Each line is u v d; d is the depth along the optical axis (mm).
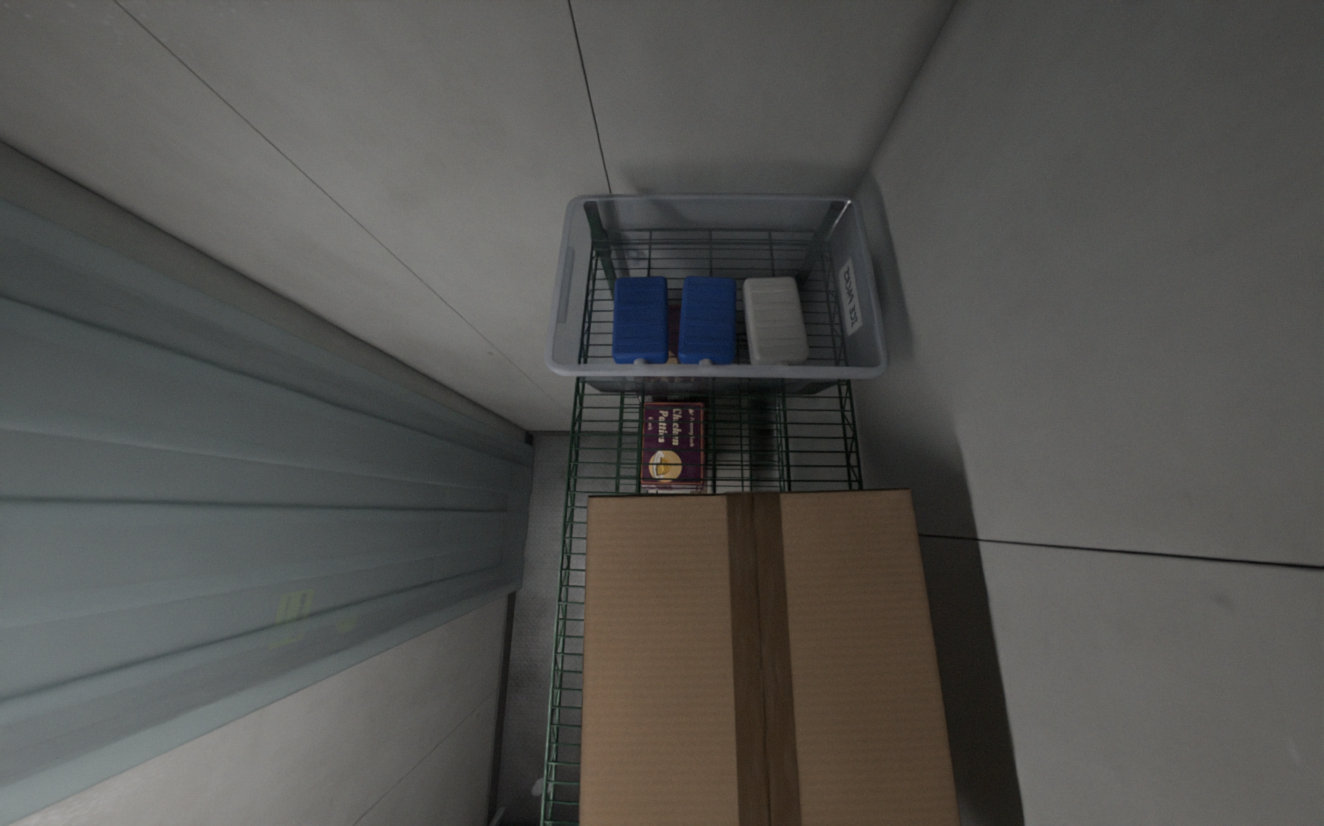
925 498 357
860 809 213
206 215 550
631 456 2193
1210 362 153
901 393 401
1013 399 258
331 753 891
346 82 374
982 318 286
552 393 1466
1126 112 183
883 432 439
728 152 459
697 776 221
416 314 864
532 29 333
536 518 2109
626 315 475
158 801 568
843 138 434
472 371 1235
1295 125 127
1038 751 227
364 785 987
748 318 476
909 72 360
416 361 1150
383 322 901
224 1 305
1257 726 135
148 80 363
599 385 440
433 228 591
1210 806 147
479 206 547
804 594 249
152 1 302
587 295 530
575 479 488
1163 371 170
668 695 234
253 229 582
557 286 380
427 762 1255
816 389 440
